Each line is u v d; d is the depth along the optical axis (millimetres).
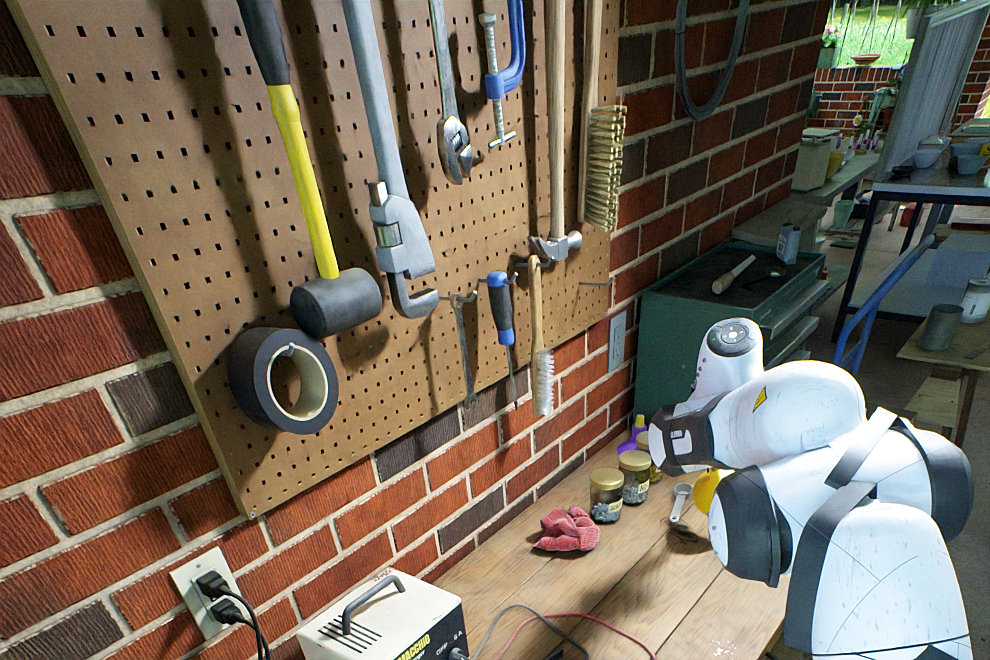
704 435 765
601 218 1226
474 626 1221
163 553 837
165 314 723
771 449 637
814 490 564
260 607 994
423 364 1051
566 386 1455
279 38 681
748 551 581
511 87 951
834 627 512
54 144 629
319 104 782
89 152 633
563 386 1445
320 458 953
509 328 1106
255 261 780
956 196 3791
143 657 868
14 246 629
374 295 841
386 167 820
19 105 605
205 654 943
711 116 1547
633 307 1571
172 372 770
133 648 853
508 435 1343
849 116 7608
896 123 3752
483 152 1001
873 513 503
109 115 635
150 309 728
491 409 1267
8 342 647
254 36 670
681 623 1219
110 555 787
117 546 789
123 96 639
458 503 1291
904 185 3870
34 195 630
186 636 907
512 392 1301
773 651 2137
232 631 966
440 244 994
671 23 1308
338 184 831
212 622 928
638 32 1237
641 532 1430
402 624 1000
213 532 886
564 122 1122
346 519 1065
